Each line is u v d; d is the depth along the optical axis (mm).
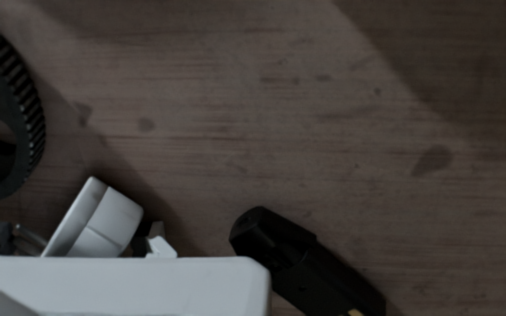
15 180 247
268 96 212
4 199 282
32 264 207
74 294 190
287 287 252
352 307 253
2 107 227
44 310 180
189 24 198
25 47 217
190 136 231
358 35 189
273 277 249
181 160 240
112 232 232
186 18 197
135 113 228
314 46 195
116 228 234
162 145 237
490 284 255
